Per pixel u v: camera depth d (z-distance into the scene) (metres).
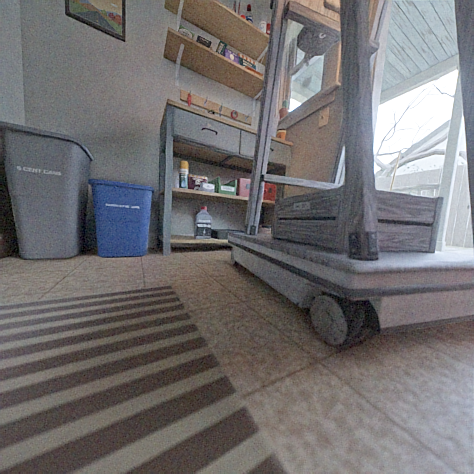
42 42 1.022
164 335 0.347
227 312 0.458
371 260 0.320
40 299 0.469
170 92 1.350
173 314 0.426
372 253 0.316
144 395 0.228
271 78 0.684
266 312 0.470
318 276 0.351
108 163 1.222
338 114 1.166
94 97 1.152
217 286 0.638
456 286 0.358
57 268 0.738
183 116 1.067
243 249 0.752
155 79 1.297
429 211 0.495
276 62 0.677
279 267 0.487
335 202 0.449
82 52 1.104
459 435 0.207
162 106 1.336
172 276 0.721
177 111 1.049
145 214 1.023
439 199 0.499
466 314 0.385
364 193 0.322
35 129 0.773
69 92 1.096
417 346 0.365
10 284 0.553
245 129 1.264
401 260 0.352
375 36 0.744
